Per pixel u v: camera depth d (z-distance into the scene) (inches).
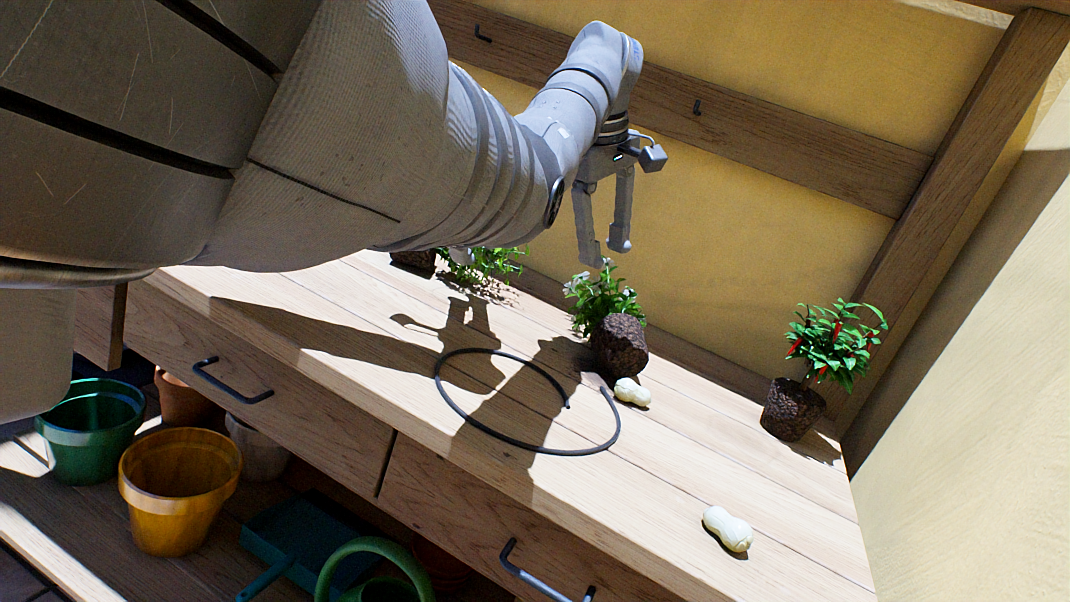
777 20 35.89
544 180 15.71
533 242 45.22
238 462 44.46
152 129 3.40
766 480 27.54
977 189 31.82
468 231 11.56
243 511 48.19
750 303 40.03
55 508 43.06
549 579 23.44
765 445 30.86
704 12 37.33
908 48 33.70
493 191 11.04
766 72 36.71
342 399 25.65
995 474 21.63
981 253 31.77
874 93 34.79
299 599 42.82
